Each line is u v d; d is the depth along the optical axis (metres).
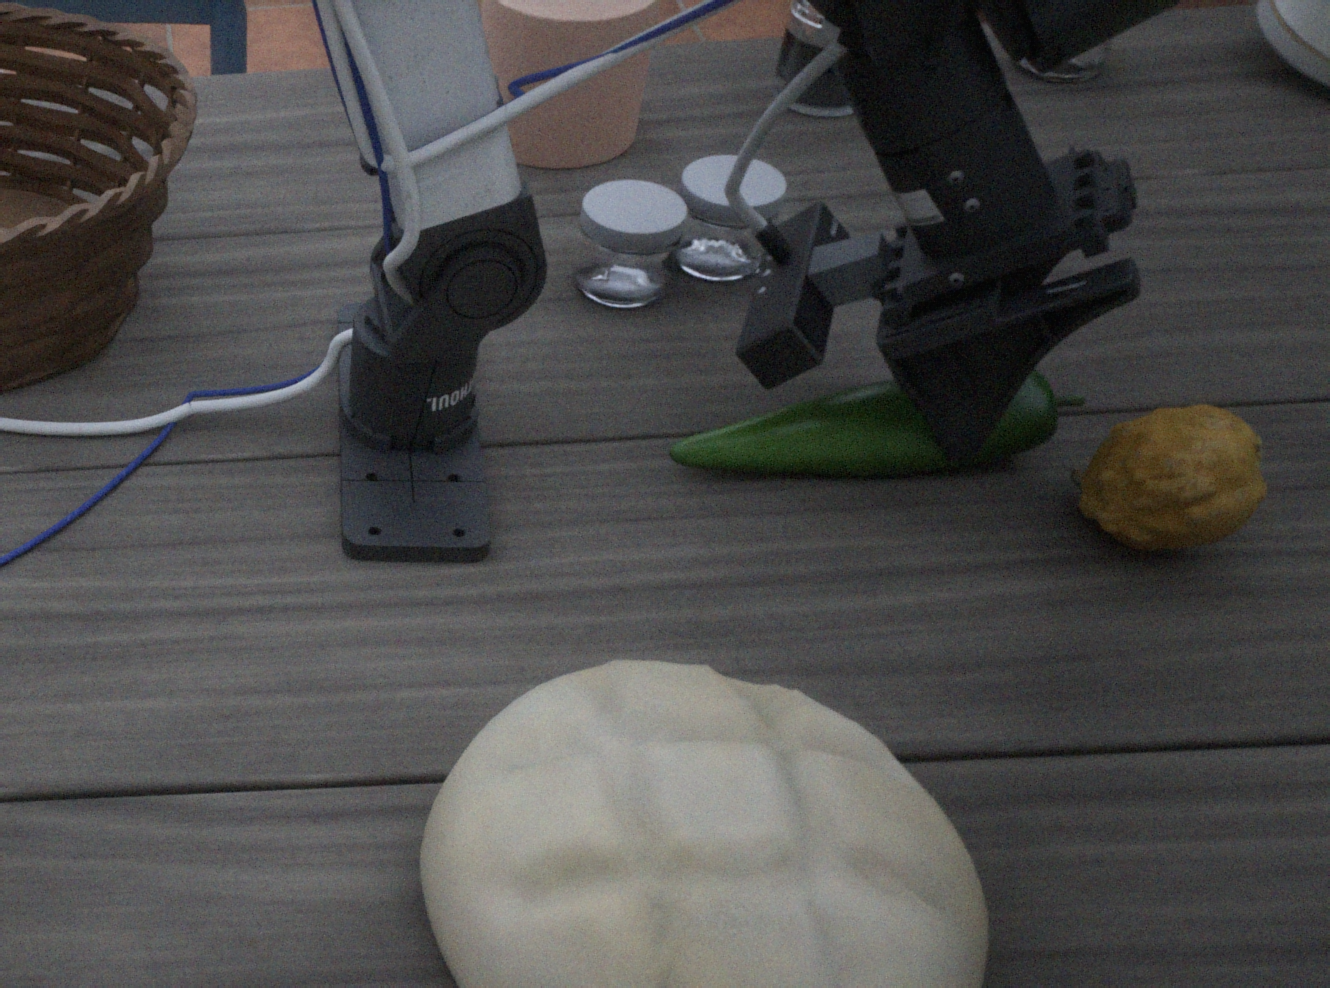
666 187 0.985
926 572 0.733
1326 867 0.606
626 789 0.570
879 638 0.706
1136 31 1.082
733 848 0.542
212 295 0.937
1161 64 1.048
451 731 0.686
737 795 0.557
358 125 0.678
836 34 0.677
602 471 0.800
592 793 0.562
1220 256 0.891
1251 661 0.681
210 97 1.112
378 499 0.782
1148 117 1.002
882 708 0.678
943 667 0.691
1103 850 0.619
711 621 0.721
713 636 0.714
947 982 0.529
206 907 0.631
